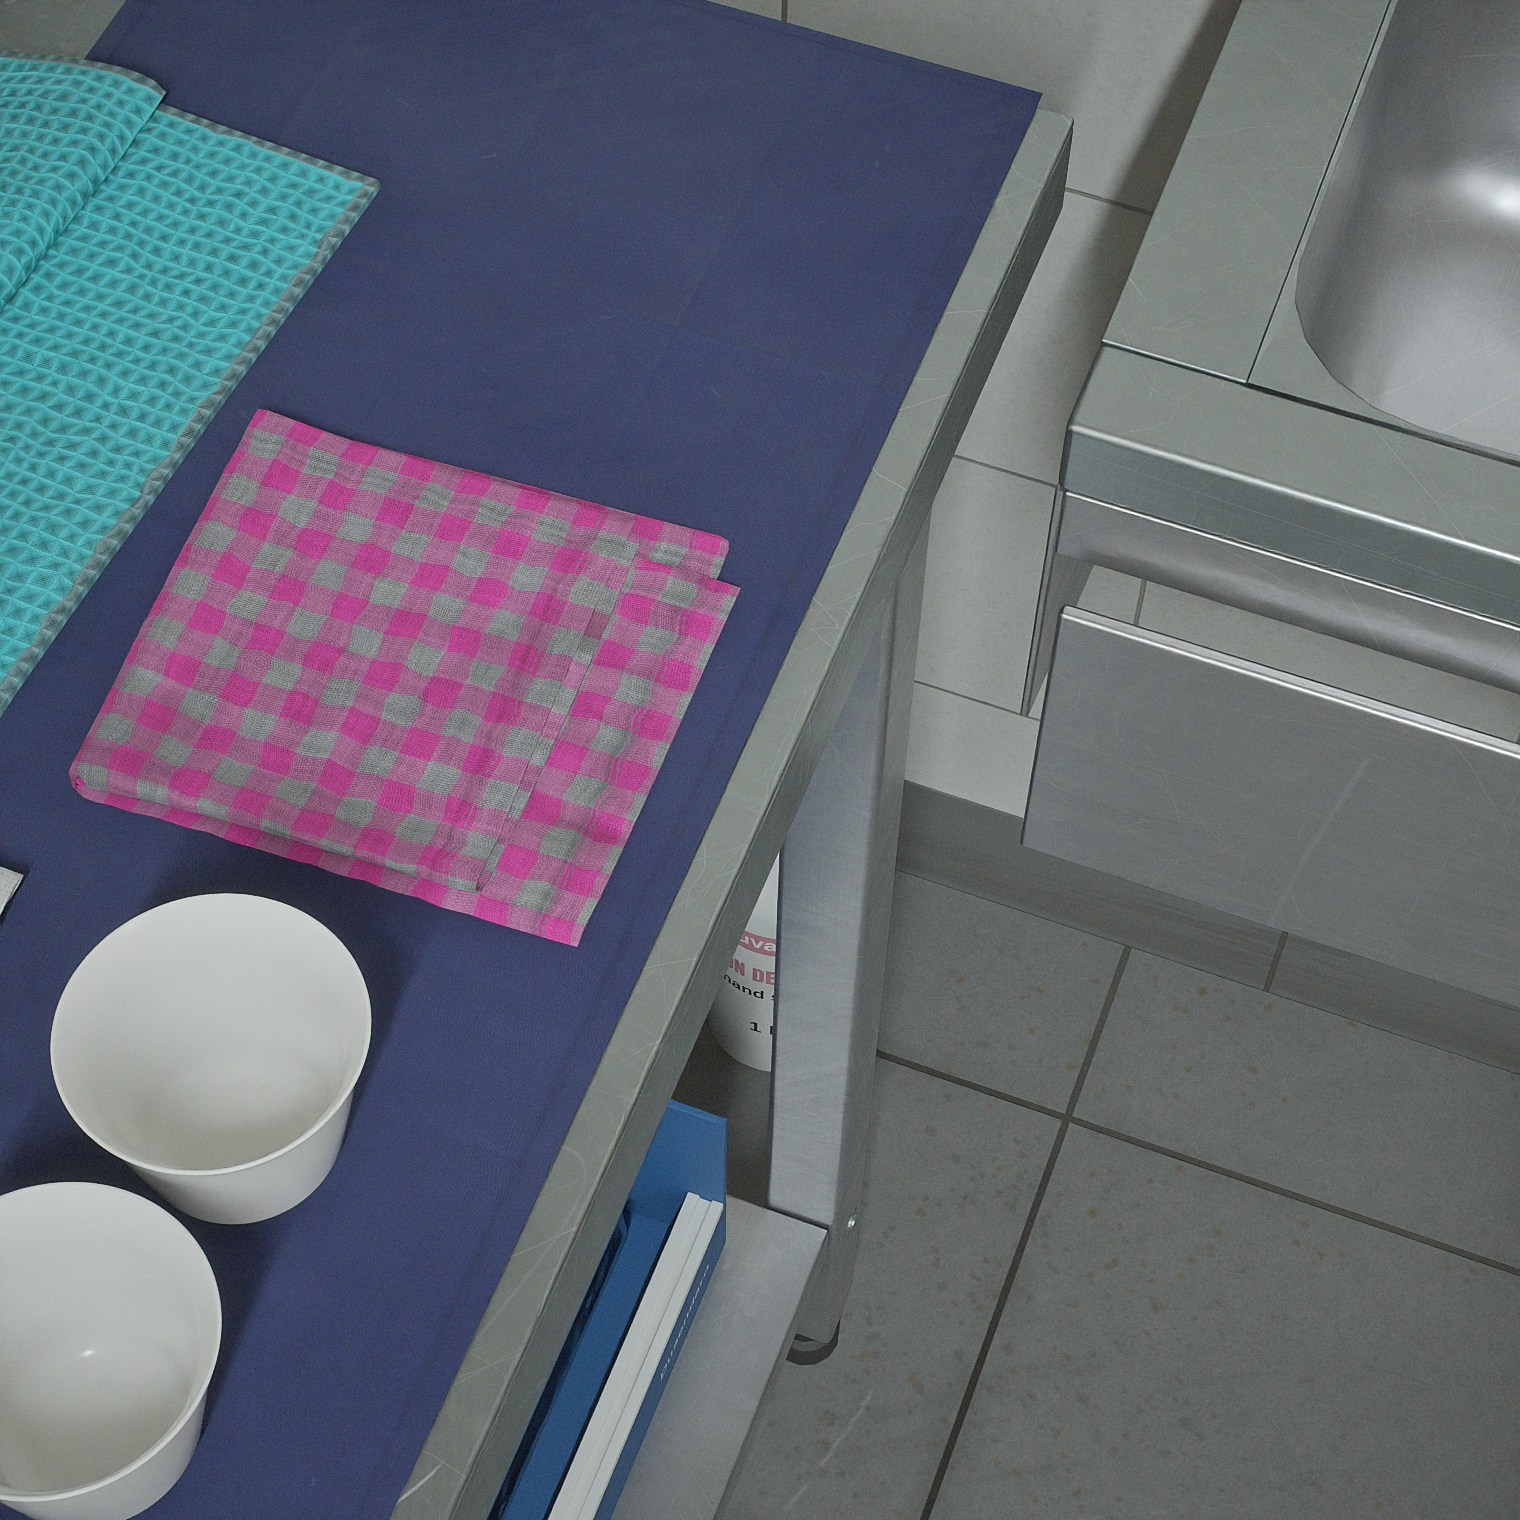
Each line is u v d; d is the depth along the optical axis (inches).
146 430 32.21
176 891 29.20
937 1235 65.68
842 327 33.35
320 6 36.03
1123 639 35.33
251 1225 27.27
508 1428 27.13
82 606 31.07
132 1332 26.20
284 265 33.56
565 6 36.10
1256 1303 64.92
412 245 33.92
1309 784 36.31
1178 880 39.09
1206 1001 69.01
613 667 30.64
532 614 30.89
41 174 33.71
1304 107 36.54
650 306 33.47
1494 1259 65.58
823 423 32.58
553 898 29.09
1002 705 63.84
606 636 30.85
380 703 30.25
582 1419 54.90
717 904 29.28
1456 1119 67.44
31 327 32.99
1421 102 40.45
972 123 35.13
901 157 34.80
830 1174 55.32
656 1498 54.26
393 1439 26.17
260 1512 25.79
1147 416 33.80
